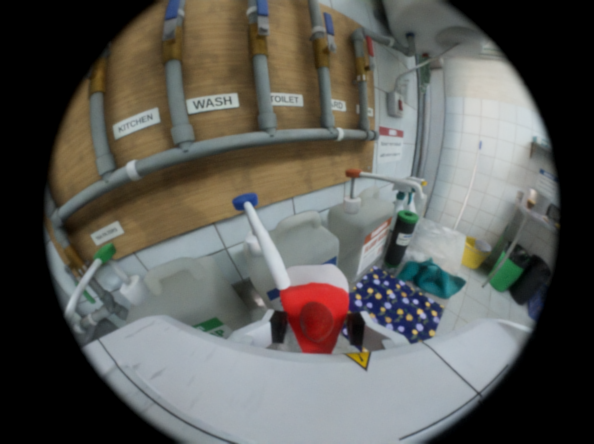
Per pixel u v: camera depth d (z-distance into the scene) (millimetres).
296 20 157
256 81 170
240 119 212
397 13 137
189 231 244
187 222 227
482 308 566
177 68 102
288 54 194
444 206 1304
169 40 64
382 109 402
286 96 231
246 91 195
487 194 817
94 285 100
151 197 176
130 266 184
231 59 155
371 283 379
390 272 401
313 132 250
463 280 266
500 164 612
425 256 424
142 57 71
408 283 350
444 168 1181
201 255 274
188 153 160
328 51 177
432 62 613
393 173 595
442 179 1241
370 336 63
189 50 112
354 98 314
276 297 219
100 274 135
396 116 428
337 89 279
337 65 250
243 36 140
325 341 80
